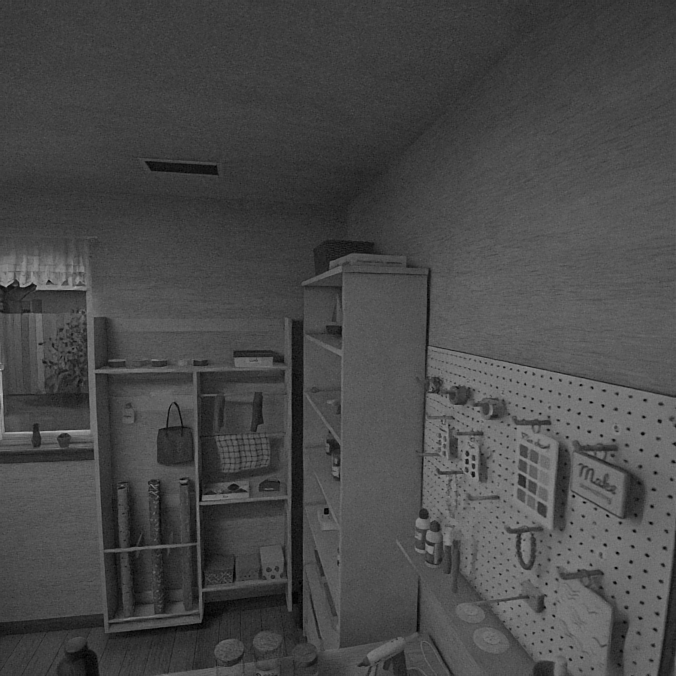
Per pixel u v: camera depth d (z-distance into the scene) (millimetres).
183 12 832
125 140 1502
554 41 811
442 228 1303
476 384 1074
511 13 823
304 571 2282
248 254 2384
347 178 1954
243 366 2246
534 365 889
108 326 2234
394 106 1240
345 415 1352
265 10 829
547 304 849
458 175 1201
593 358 734
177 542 2405
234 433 2435
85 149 1584
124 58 991
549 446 768
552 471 759
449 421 1217
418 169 1478
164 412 2342
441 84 1109
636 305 649
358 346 1346
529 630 858
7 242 2112
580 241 761
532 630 849
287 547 2367
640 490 616
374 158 1685
